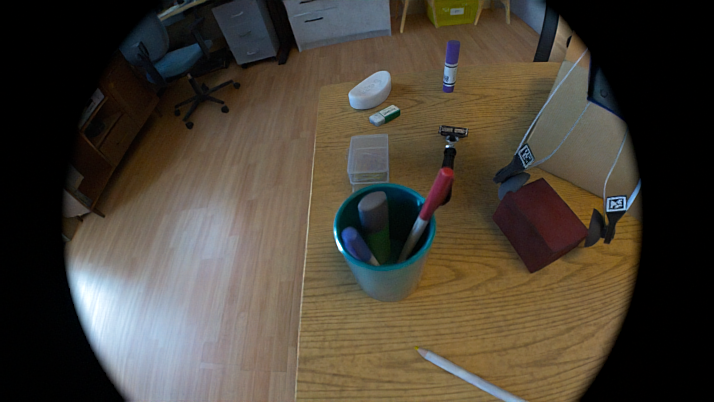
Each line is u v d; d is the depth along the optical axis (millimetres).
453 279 262
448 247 281
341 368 235
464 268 266
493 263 263
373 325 251
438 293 257
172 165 1689
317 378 233
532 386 197
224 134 1765
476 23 2095
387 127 404
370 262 188
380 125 407
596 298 223
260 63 2322
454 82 412
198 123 1925
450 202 312
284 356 928
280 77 2080
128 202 1574
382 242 235
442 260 275
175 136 1893
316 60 2141
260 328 998
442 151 358
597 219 207
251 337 984
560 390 189
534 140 292
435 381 216
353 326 254
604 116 213
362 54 2067
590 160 258
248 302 1066
